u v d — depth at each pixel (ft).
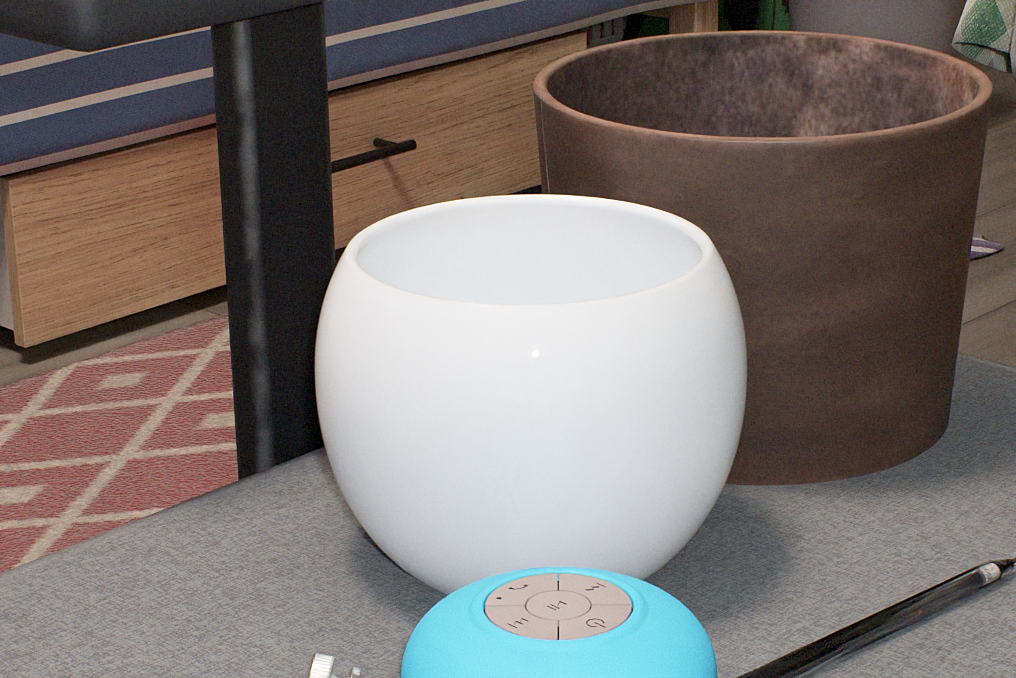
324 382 2.409
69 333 7.603
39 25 2.511
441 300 2.290
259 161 2.804
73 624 2.406
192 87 7.705
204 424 7.001
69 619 2.417
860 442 2.710
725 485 2.710
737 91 3.048
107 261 7.649
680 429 2.328
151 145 7.673
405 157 8.540
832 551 2.539
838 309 2.626
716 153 2.551
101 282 7.650
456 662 2.011
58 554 2.587
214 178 7.900
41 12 2.499
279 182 2.835
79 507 6.448
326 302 2.431
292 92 2.817
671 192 2.591
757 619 2.391
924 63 2.915
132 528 2.638
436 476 2.311
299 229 2.876
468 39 8.602
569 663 1.986
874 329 2.655
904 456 2.760
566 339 2.265
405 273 2.622
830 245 2.591
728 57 3.036
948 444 2.813
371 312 2.334
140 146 7.648
